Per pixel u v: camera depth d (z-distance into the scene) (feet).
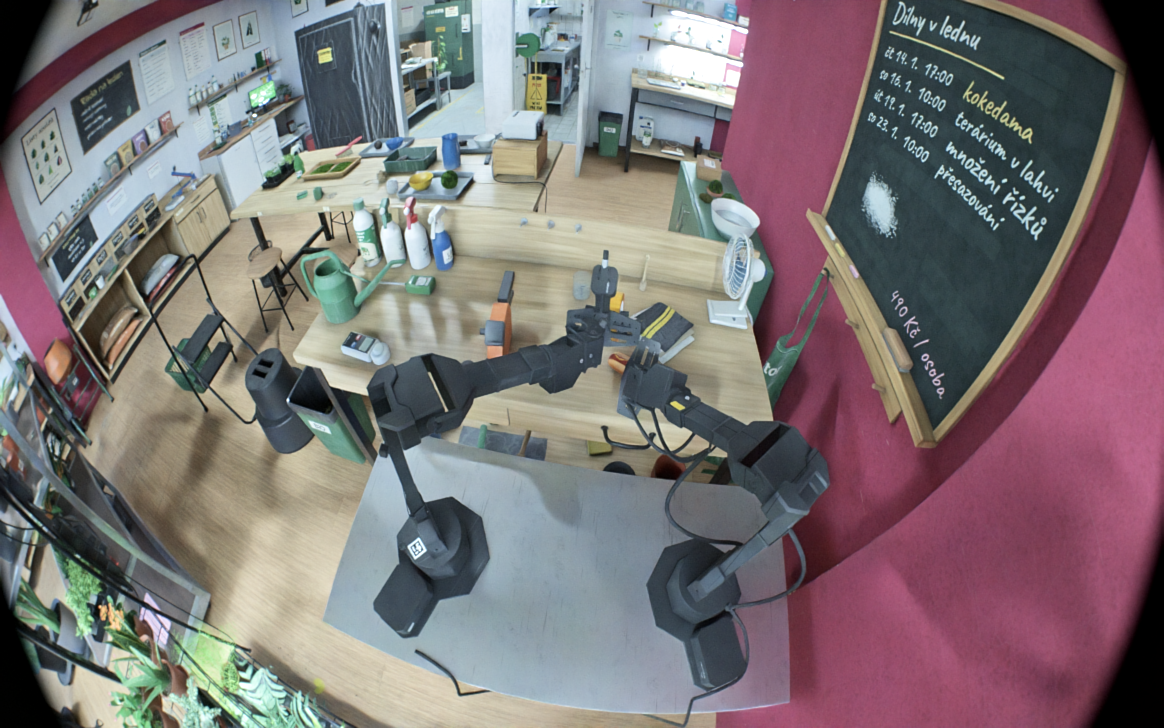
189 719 0.973
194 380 5.009
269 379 4.637
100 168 3.832
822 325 3.745
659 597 2.217
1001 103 0.959
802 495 1.238
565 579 2.306
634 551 2.448
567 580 2.303
